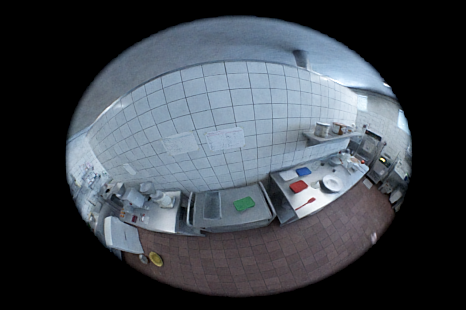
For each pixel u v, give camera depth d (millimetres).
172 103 521
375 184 943
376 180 886
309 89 581
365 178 1294
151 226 579
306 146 1015
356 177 758
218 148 833
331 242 531
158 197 749
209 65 389
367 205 701
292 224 1127
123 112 403
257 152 940
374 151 932
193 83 464
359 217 621
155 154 736
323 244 574
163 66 606
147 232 920
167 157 785
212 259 676
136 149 649
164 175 909
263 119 738
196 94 524
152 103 468
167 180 963
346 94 582
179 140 714
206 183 1096
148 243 674
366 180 1209
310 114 756
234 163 973
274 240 937
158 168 837
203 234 1059
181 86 456
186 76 412
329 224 870
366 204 739
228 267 537
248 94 588
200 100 560
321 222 974
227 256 745
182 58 580
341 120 851
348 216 801
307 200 754
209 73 435
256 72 473
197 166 915
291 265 415
